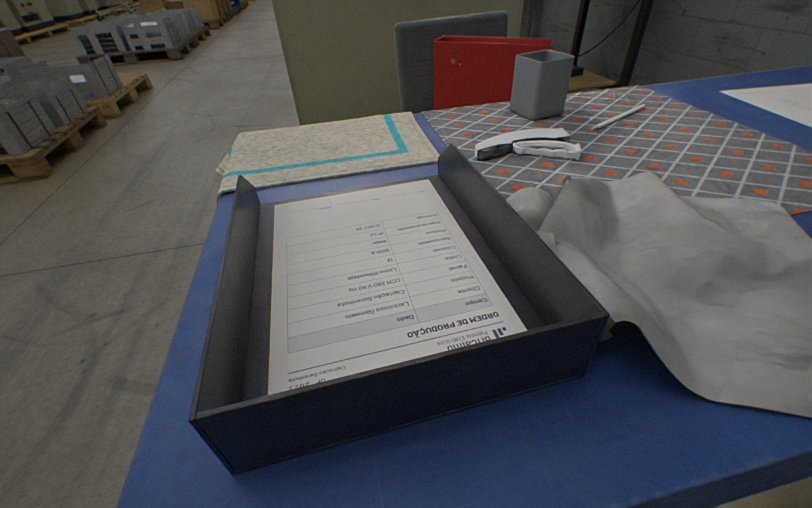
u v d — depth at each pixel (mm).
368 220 458
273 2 1251
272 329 330
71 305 1446
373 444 255
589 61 3288
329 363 300
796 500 845
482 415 267
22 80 2372
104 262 1647
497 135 656
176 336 337
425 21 1095
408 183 526
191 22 5907
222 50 5441
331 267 392
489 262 390
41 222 1935
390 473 240
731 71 2164
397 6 1334
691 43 2367
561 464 240
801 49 1834
